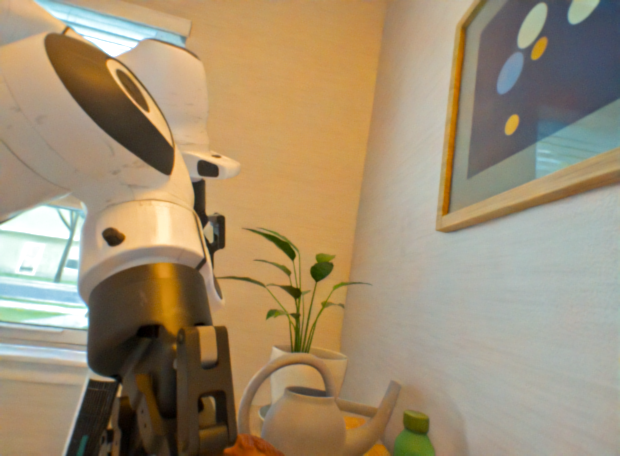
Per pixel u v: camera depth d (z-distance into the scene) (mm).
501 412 489
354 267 1422
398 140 1151
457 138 718
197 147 521
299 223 1498
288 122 1577
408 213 943
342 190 1555
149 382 212
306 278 1459
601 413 360
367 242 1295
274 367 602
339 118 1618
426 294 757
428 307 738
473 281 598
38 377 1252
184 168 346
